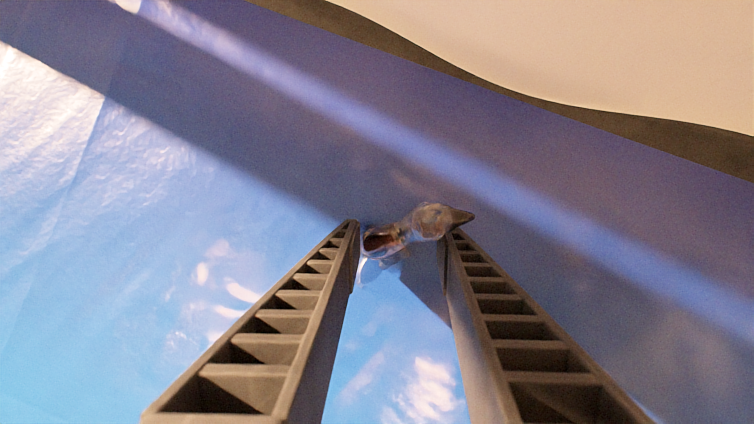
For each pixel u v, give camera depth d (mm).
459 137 196
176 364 204
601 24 122
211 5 207
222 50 206
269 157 203
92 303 208
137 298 206
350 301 198
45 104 212
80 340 208
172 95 207
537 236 192
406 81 199
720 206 187
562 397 78
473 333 97
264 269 202
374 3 182
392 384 196
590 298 190
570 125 192
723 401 185
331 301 111
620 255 189
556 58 151
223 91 206
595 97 178
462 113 196
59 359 209
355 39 753
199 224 205
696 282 187
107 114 210
